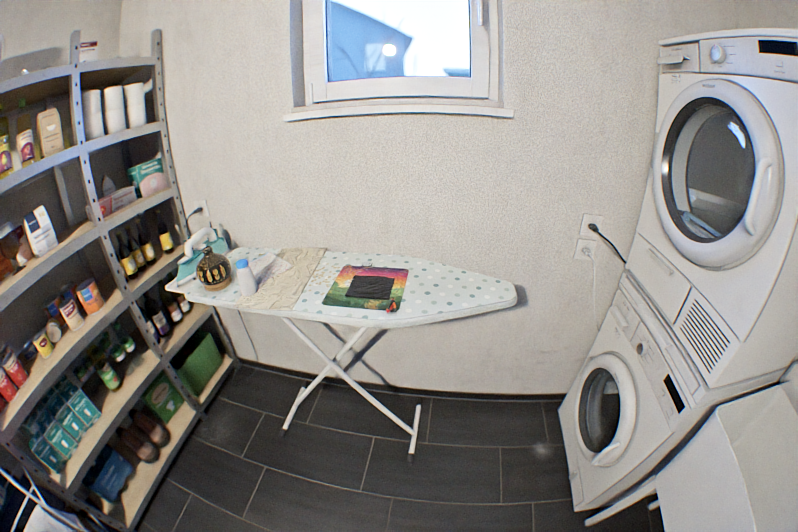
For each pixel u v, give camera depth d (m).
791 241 0.210
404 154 0.957
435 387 1.509
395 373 1.497
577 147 0.836
